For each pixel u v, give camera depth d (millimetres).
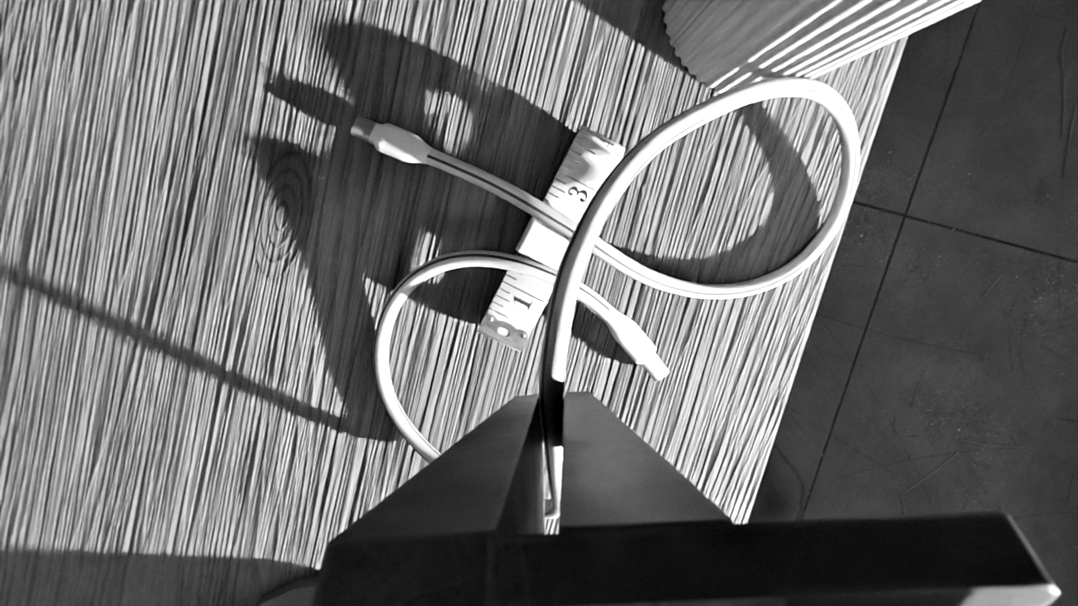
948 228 1167
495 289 266
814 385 1202
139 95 248
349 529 69
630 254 265
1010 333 1199
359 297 264
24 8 242
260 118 251
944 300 1184
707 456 281
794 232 266
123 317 262
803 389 1203
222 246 259
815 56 189
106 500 274
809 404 1208
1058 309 1195
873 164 1139
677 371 274
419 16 247
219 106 250
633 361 273
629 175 171
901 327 1190
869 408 1213
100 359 264
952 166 1145
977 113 1132
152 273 260
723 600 53
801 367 1195
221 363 267
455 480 85
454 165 241
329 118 252
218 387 268
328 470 276
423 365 270
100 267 258
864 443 1224
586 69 253
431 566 63
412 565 63
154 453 272
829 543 56
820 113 259
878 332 1190
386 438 274
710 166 261
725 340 273
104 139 251
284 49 248
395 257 262
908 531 56
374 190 257
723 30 205
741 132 259
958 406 1219
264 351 266
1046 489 1253
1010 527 56
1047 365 1212
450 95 253
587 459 91
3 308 260
